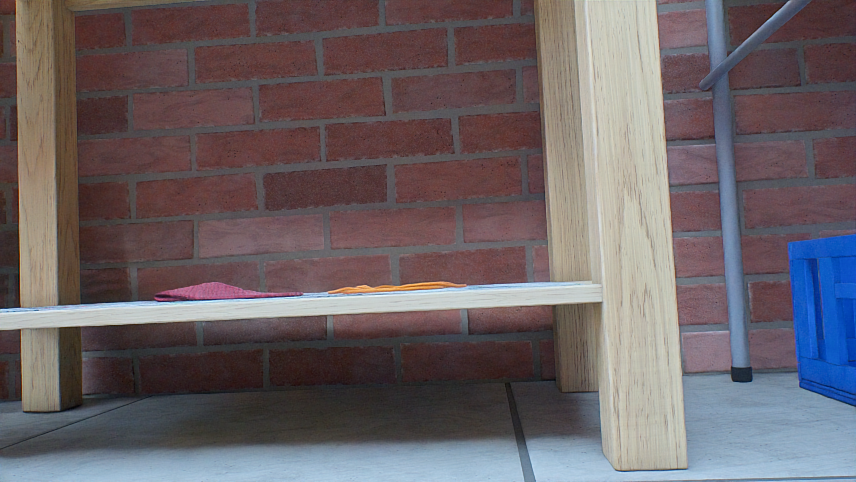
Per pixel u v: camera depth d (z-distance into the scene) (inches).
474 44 45.52
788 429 28.14
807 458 23.78
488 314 44.54
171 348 46.26
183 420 36.80
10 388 47.03
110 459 28.70
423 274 45.05
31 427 37.12
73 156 44.31
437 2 45.90
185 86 47.13
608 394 23.59
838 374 33.14
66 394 42.24
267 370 45.65
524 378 44.26
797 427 28.42
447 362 44.63
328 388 45.26
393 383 44.91
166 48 47.38
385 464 25.87
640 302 23.41
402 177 45.48
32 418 40.00
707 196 43.84
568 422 31.46
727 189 40.57
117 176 47.19
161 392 46.08
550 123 40.02
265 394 44.65
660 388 23.21
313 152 46.07
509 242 44.79
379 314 45.19
